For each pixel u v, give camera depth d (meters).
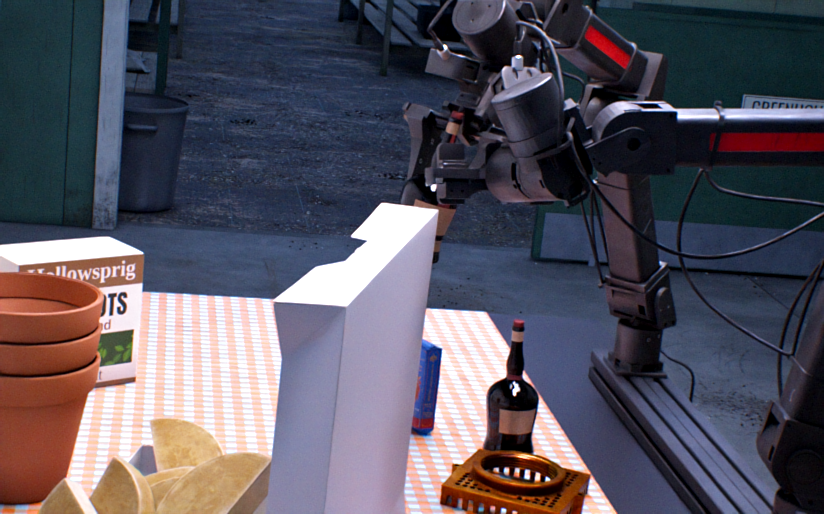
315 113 9.341
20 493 1.650
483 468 1.810
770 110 1.520
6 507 1.648
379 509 1.508
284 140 8.368
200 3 14.866
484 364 2.269
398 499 1.615
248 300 2.469
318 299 1.225
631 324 2.161
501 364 2.277
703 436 1.947
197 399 2.012
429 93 10.613
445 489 1.753
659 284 2.118
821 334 1.541
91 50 5.982
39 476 1.651
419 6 11.875
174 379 2.078
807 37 6.213
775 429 1.591
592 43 1.871
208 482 1.428
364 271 1.316
